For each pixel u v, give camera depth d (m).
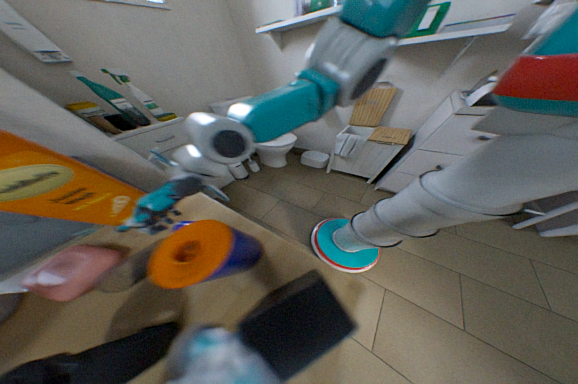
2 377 0.070
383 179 1.010
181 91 0.902
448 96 0.727
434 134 0.612
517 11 0.485
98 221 0.169
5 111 0.140
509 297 0.604
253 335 0.070
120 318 0.137
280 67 1.022
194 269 0.087
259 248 0.164
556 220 0.755
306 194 1.181
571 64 0.076
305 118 0.165
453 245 0.780
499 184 0.141
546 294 0.601
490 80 0.514
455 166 0.175
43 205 0.129
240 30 0.951
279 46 0.897
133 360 0.087
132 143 0.671
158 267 0.090
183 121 0.790
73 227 0.824
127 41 0.655
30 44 0.474
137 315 0.138
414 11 0.111
